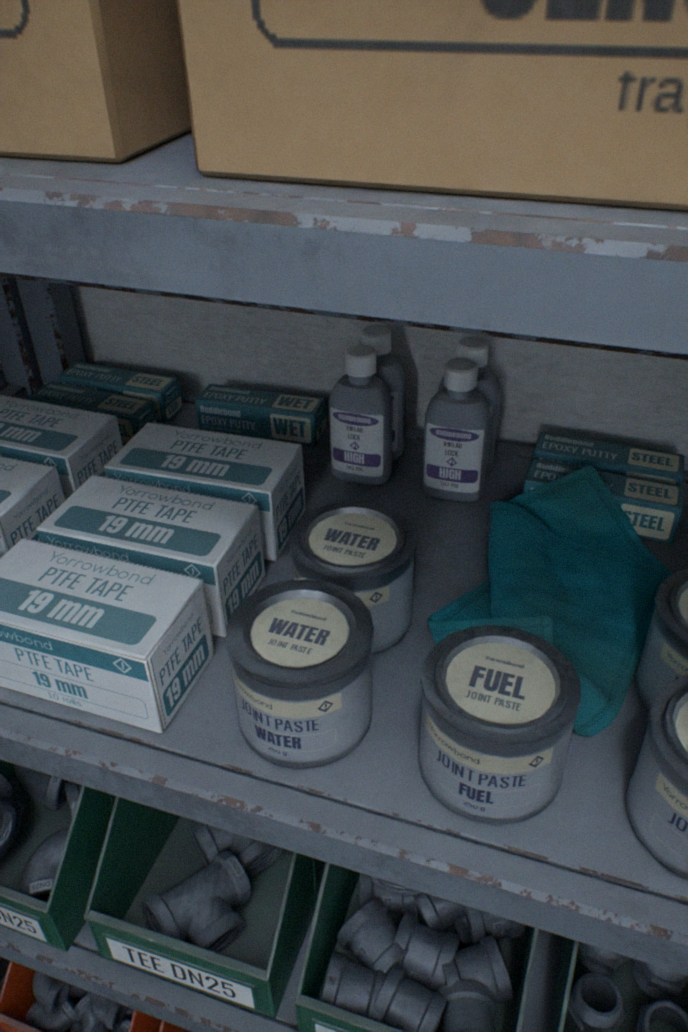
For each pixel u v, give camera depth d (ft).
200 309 2.460
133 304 2.529
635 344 0.715
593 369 2.165
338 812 1.357
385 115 0.776
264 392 2.348
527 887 1.247
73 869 2.090
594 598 1.760
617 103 0.710
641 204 0.752
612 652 1.617
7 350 2.586
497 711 1.255
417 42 0.732
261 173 0.846
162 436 1.974
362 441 2.041
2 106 0.920
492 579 1.778
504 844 1.308
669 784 1.188
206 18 0.777
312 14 0.746
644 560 1.872
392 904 2.119
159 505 1.740
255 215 0.769
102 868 2.034
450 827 1.334
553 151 0.747
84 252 0.848
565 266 0.697
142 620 1.447
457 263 0.726
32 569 1.566
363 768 1.429
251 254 0.787
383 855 1.311
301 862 1.985
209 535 1.653
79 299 2.586
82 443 1.955
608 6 0.673
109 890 2.091
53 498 1.881
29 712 1.545
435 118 0.763
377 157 0.800
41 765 1.519
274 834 1.385
